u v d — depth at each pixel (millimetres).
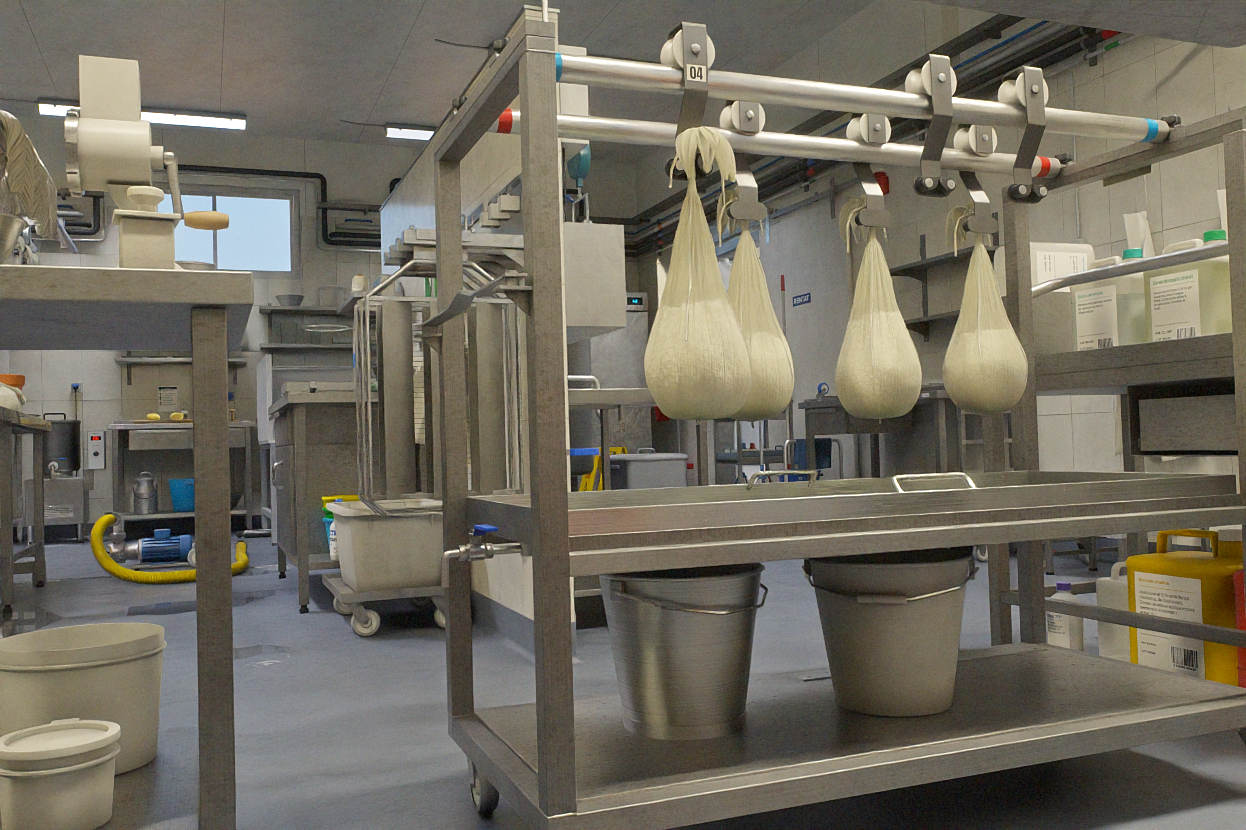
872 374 1995
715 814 1428
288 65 7530
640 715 1694
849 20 6982
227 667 1263
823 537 1519
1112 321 2482
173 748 1602
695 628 1646
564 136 1844
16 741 1285
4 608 4478
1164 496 1809
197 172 8975
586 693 2725
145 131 1434
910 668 1749
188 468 8859
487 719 1826
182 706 2715
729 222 2042
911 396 2014
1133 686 1923
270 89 8015
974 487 1674
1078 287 2575
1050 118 1877
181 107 8368
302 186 9285
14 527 8376
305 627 3883
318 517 4607
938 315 5828
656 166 9976
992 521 1664
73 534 8526
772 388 1892
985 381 2090
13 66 7392
